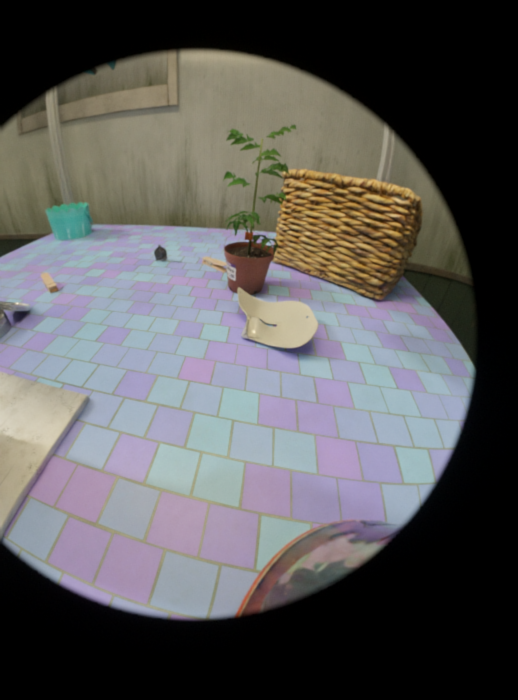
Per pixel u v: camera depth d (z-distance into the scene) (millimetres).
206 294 598
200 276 683
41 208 1412
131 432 307
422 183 862
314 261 652
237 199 1137
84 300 582
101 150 1141
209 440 298
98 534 215
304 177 578
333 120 847
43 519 221
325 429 305
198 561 199
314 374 383
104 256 826
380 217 482
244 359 413
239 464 274
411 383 359
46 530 213
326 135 889
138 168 1157
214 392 358
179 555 203
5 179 1343
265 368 395
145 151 1103
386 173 781
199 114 961
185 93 921
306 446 288
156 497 246
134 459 279
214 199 1163
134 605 166
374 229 508
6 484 236
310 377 378
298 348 434
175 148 1067
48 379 379
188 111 963
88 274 706
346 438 293
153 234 1034
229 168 1066
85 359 416
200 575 190
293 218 650
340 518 221
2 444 275
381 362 400
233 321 504
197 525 224
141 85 909
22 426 297
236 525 223
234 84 860
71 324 501
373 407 328
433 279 1085
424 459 258
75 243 965
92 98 965
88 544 207
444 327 482
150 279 671
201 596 175
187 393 357
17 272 744
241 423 316
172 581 186
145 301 574
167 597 174
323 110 835
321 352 424
